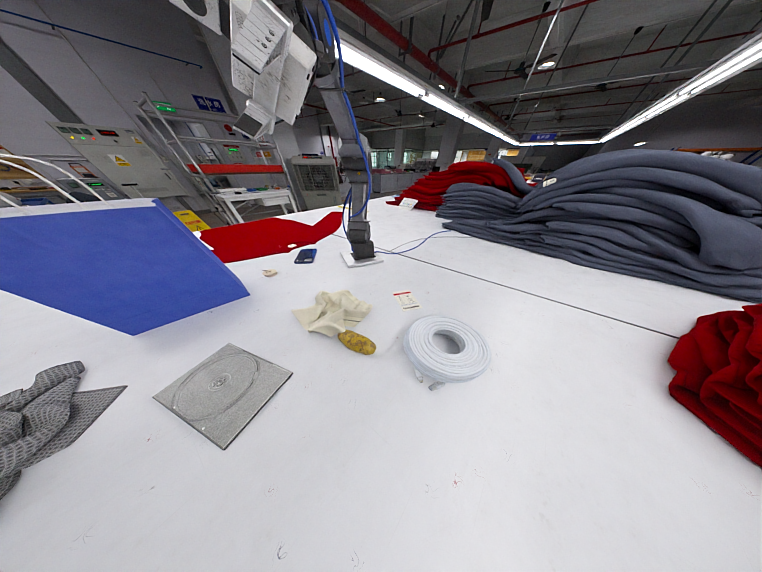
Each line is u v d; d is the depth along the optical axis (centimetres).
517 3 377.0
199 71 325.3
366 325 43.7
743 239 47.6
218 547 18.4
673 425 27.5
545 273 65.9
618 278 63.6
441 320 39.1
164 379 32.4
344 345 38.9
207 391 30.3
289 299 51.7
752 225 48.4
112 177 305.1
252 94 19.4
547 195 72.3
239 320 44.6
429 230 107.2
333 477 22.5
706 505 21.0
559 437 26.1
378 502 20.9
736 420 25.7
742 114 805.5
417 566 17.6
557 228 69.4
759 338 27.7
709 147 894.3
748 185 46.6
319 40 22.6
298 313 44.1
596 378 33.5
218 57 266.4
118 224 30.1
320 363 35.3
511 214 104.8
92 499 20.8
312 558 17.9
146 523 19.5
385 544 18.6
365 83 649.7
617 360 36.6
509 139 416.8
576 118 1077.6
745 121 811.2
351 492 21.5
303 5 19.7
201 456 24.0
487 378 33.2
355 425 27.0
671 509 20.7
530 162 1351.2
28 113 244.5
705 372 32.0
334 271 65.3
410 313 47.4
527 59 575.1
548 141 483.7
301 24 19.7
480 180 113.5
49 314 45.5
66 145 273.9
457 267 69.0
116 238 30.8
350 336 37.4
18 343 38.3
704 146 899.7
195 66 319.6
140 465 23.2
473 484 22.2
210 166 245.5
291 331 41.9
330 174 365.0
